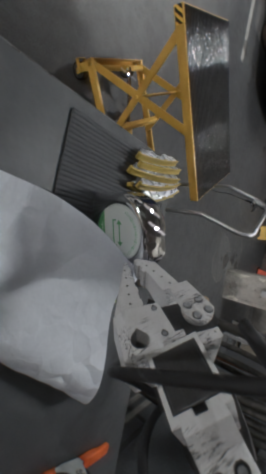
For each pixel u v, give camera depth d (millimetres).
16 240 212
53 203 221
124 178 321
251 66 3502
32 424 259
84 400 268
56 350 229
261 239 5493
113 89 1456
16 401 240
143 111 1537
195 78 940
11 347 197
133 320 161
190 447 101
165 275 209
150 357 131
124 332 155
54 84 227
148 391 141
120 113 1532
